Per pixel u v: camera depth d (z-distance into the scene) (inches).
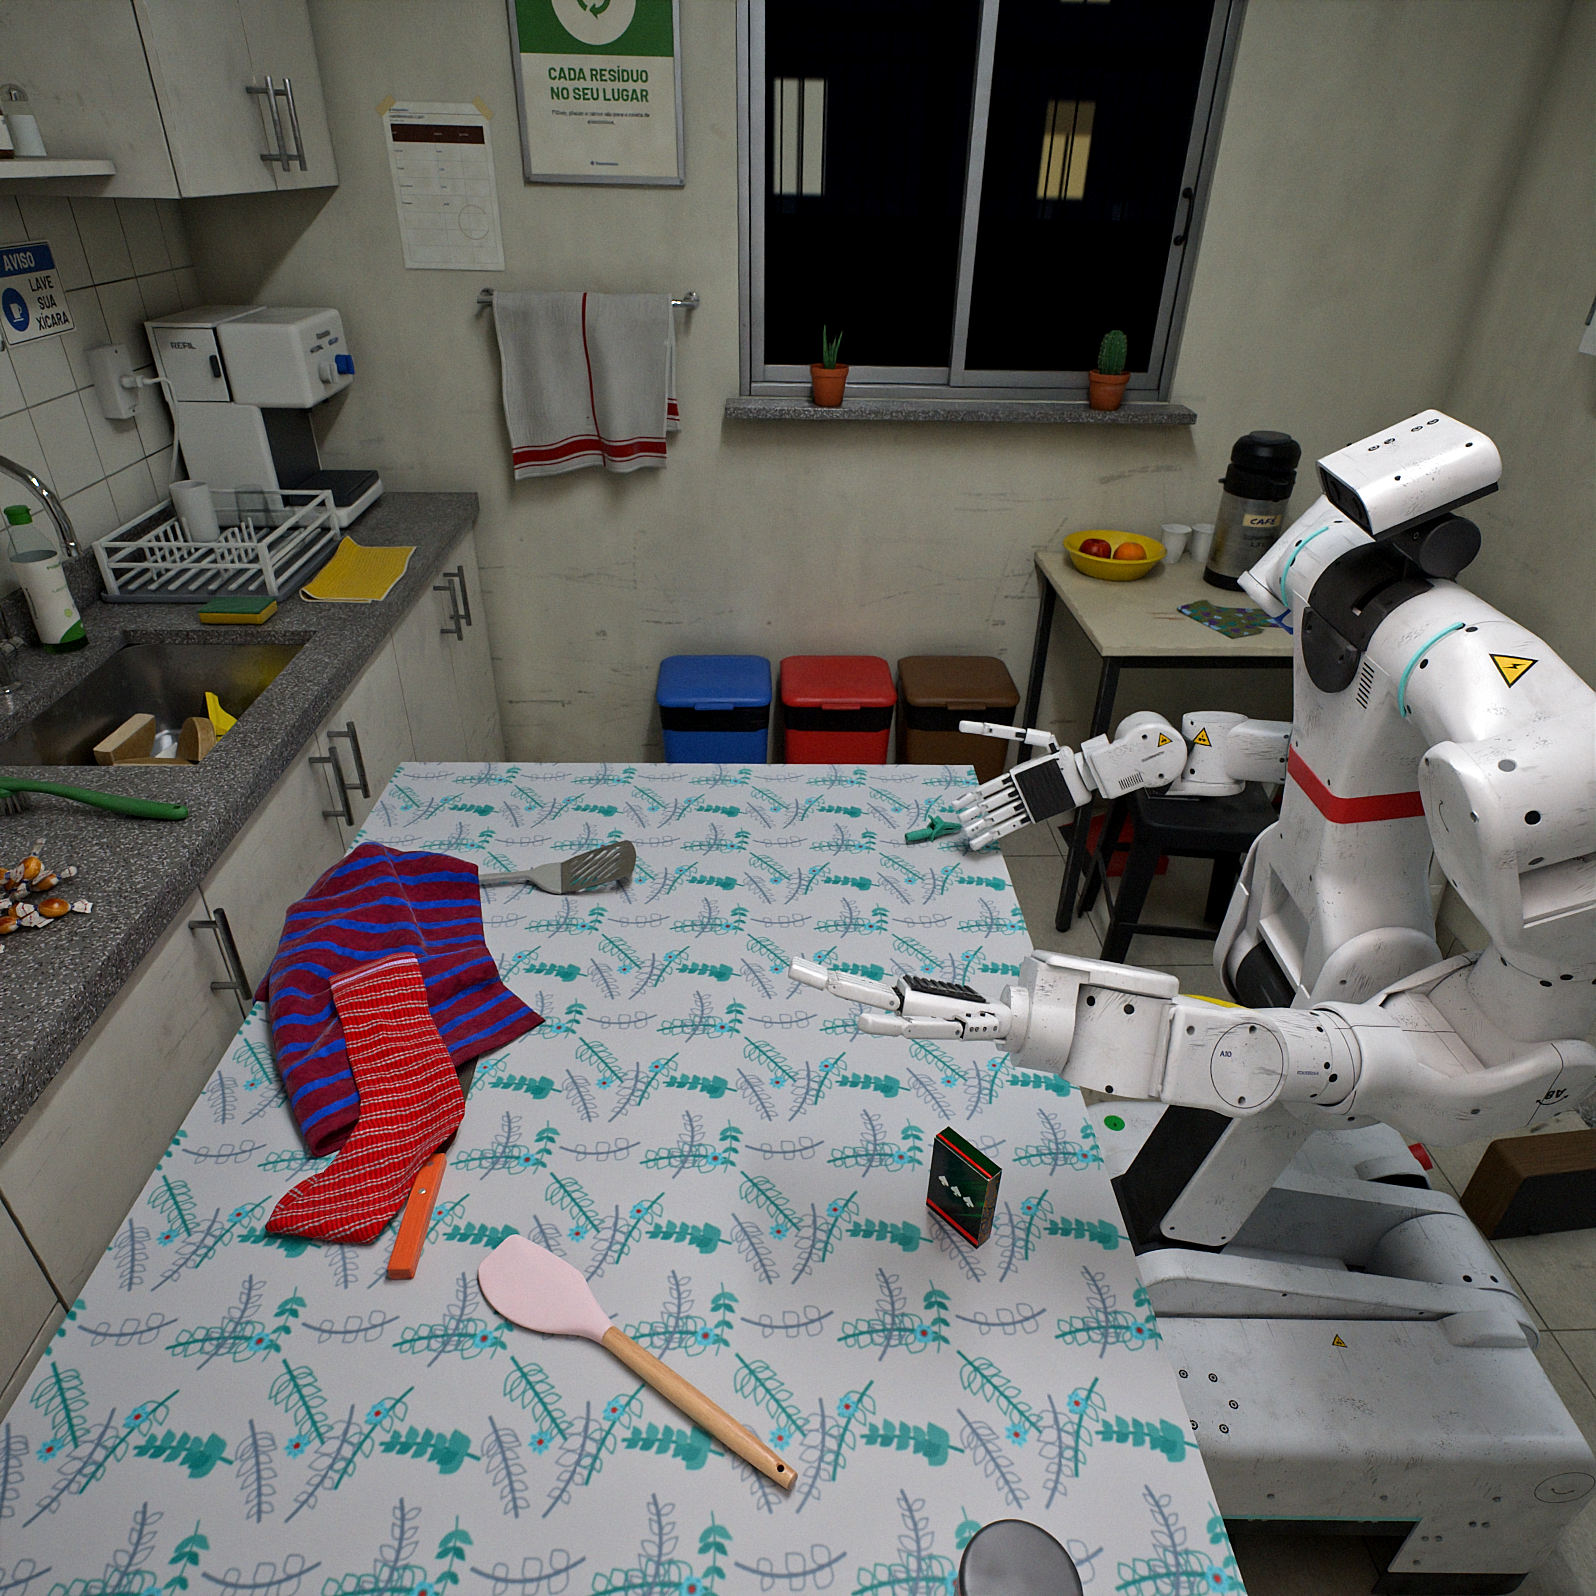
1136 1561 28.30
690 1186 38.23
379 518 90.88
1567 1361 64.95
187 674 70.93
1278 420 97.91
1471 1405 47.52
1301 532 43.11
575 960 48.72
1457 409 95.69
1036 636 106.63
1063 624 107.75
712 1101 41.67
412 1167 37.85
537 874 53.42
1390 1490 47.30
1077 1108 41.76
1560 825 28.08
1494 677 30.08
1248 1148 47.17
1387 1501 47.79
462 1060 42.32
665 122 83.40
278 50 73.93
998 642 108.50
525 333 88.39
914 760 102.82
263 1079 42.15
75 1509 28.82
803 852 56.64
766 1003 46.53
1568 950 30.34
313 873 63.39
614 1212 37.23
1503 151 87.21
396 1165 38.33
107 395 74.58
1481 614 31.61
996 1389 32.17
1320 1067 33.04
